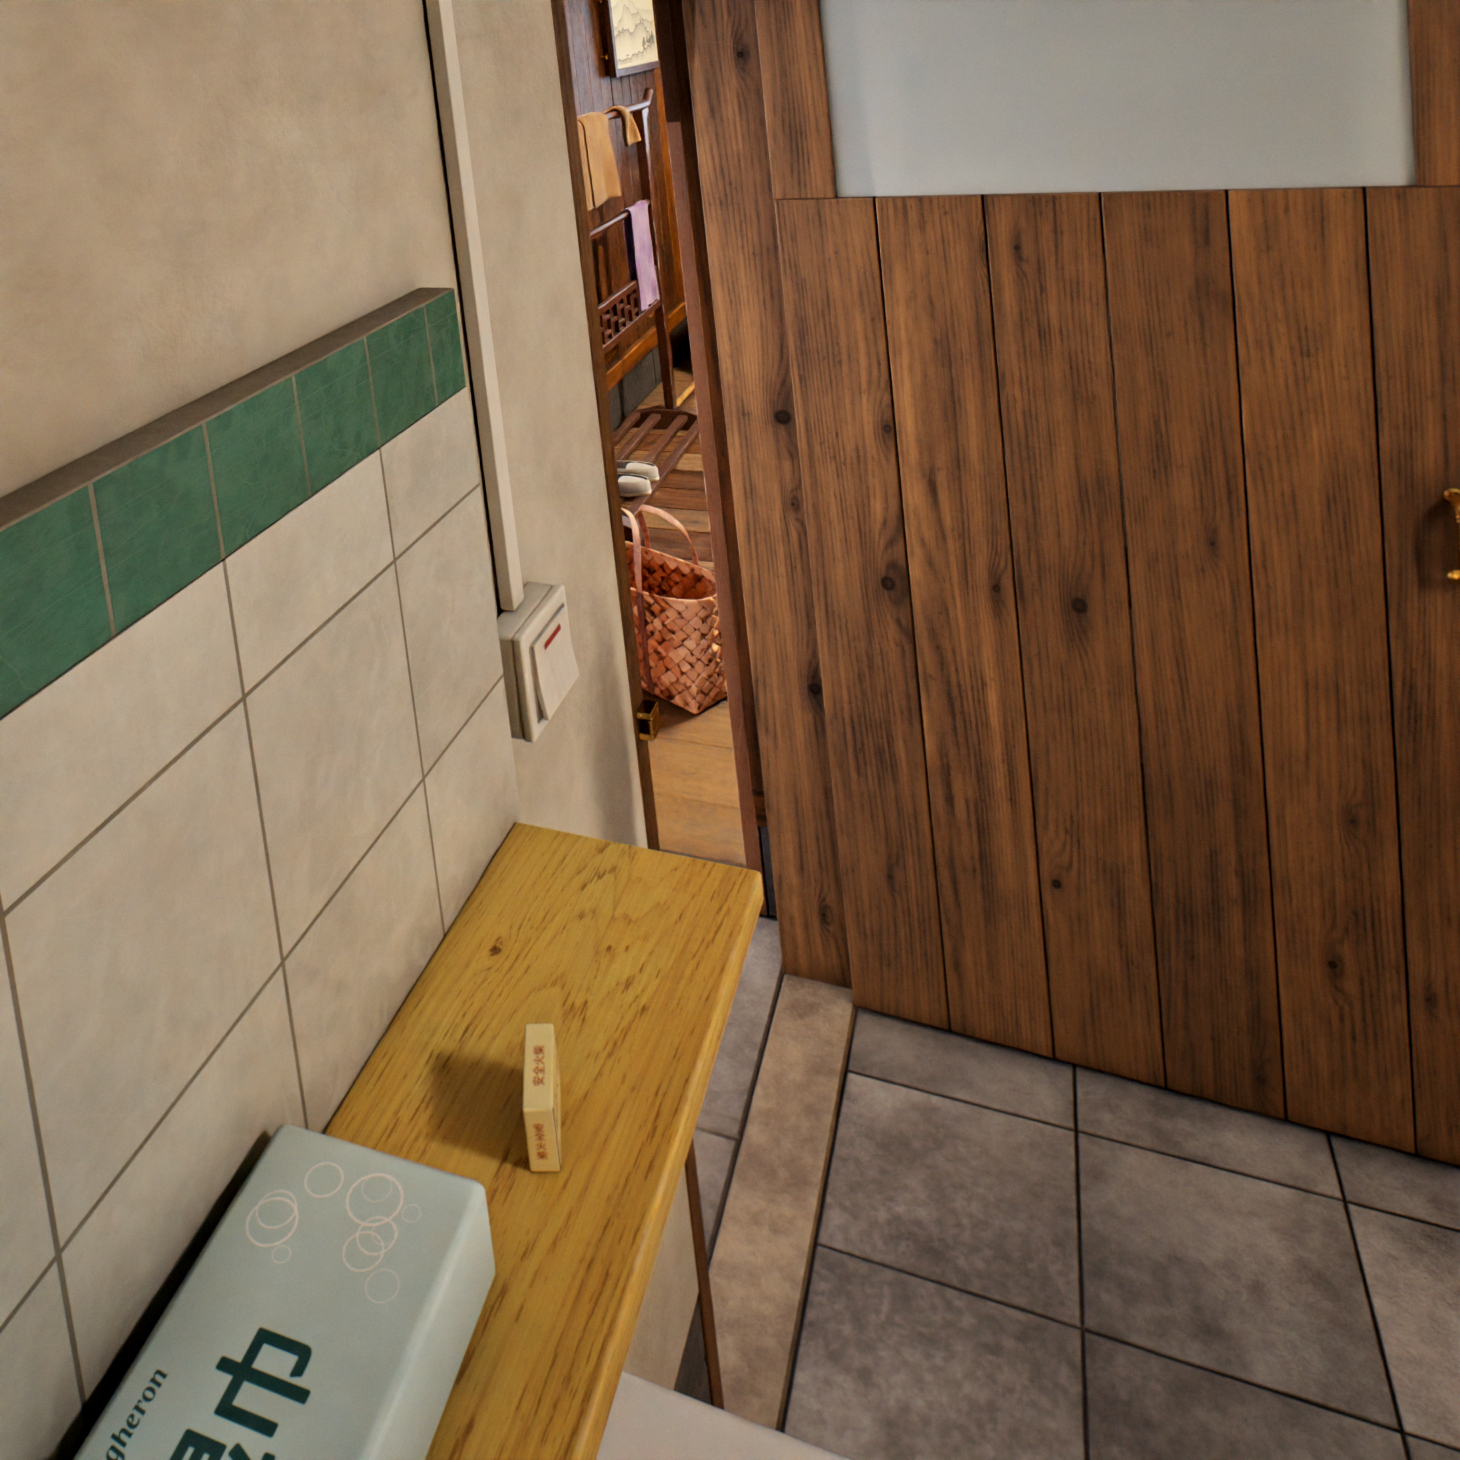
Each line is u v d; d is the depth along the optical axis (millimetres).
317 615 635
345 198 744
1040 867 1831
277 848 590
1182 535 1684
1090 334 1701
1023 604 1789
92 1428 443
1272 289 1598
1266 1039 1725
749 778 2197
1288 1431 1374
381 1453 431
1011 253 1731
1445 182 1503
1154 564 1705
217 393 605
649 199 4756
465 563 790
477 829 779
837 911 2025
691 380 5457
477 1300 507
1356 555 1597
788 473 1960
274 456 610
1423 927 1622
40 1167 448
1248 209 1598
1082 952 1820
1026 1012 1869
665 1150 579
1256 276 1604
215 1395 450
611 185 4257
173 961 519
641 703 1156
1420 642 1579
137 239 574
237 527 580
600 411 1114
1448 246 1510
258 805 579
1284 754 1666
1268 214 1589
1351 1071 1683
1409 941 1631
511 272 961
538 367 996
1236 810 1702
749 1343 1509
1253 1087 1741
